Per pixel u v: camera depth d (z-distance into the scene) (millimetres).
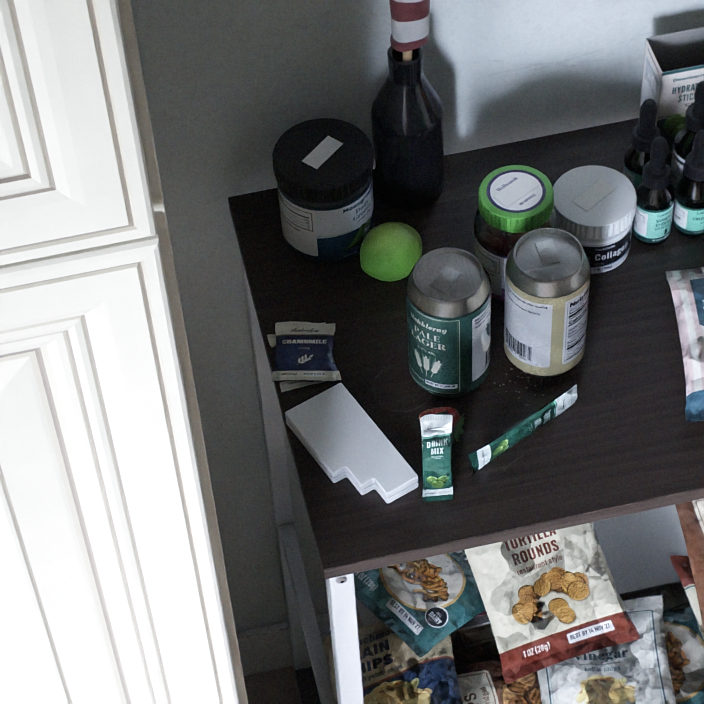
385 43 1740
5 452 1057
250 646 2404
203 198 1834
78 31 849
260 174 1827
